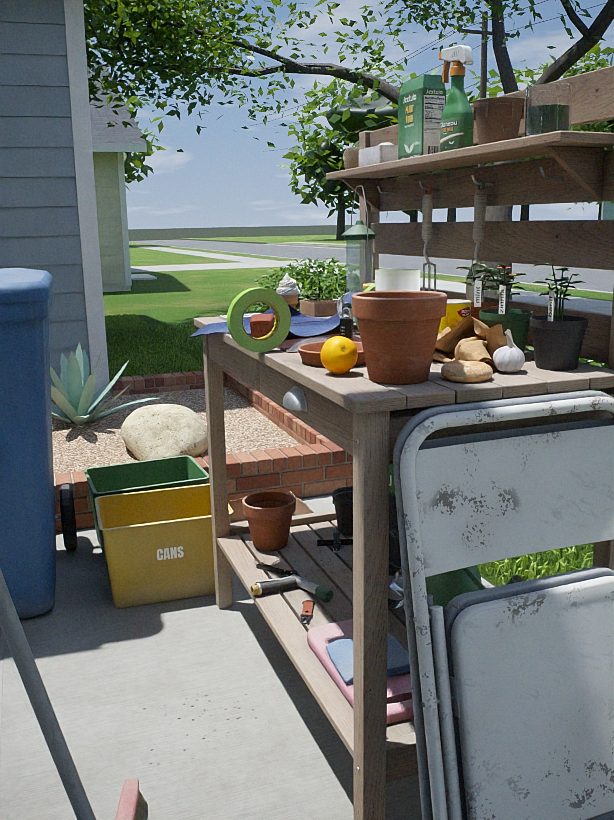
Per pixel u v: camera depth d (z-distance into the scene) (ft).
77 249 15.883
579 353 4.415
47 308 6.987
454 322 4.965
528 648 3.874
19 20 14.579
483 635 3.791
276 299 5.175
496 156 4.934
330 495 11.096
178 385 16.815
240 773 5.443
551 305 4.313
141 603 7.915
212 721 6.036
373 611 4.110
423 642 3.733
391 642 5.371
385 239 7.196
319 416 4.485
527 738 3.858
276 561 7.020
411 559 3.741
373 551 4.028
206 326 6.644
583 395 4.162
